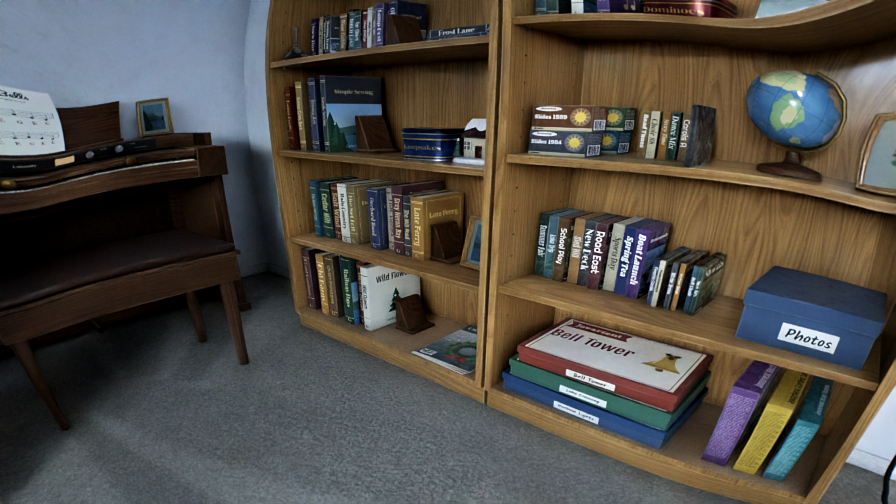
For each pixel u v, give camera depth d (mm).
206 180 1758
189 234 1455
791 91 677
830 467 767
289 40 1400
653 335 1239
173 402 1308
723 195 1023
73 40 1454
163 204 1903
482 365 1266
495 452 1143
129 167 1451
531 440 1187
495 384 1287
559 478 1058
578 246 1126
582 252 1116
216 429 1202
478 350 1252
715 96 955
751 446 906
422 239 1361
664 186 1095
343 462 1102
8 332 930
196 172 1609
